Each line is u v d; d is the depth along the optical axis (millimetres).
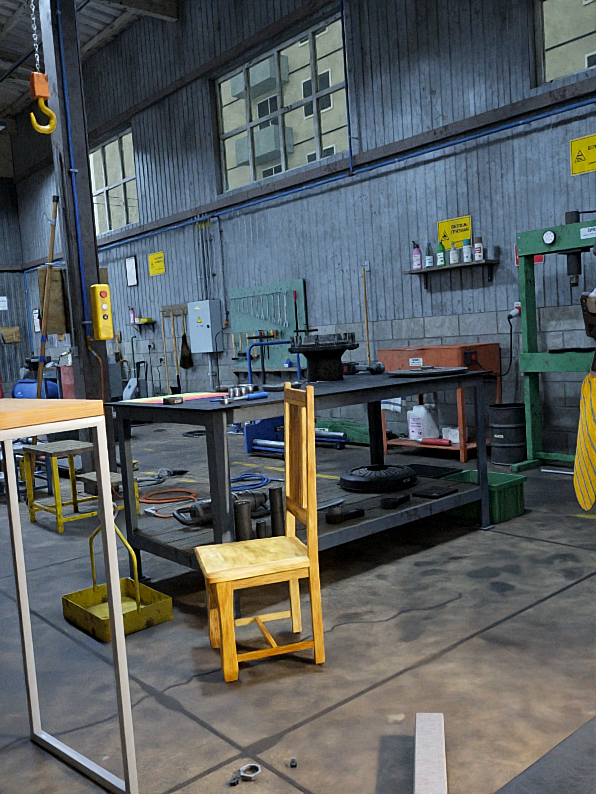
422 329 6846
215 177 9107
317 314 7940
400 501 3676
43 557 3998
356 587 3197
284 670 2449
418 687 2271
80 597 3128
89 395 5510
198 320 9411
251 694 2299
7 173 14001
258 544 2642
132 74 10369
